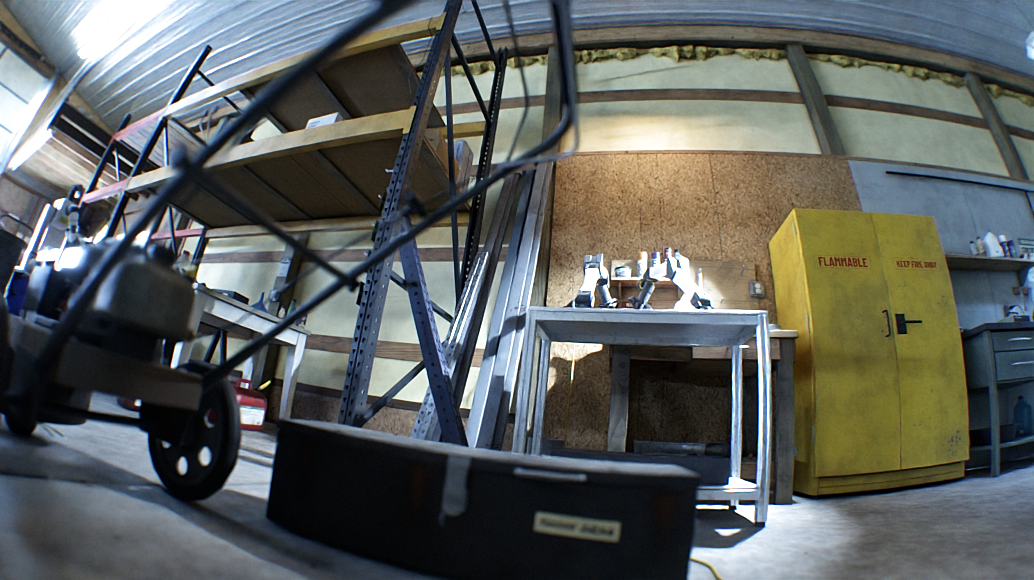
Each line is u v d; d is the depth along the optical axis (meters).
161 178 2.672
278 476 0.829
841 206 2.461
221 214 3.488
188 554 0.504
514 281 2.449
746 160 2.797
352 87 2.992
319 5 3.831
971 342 1.533
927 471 1.376
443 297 3.232
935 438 1.393
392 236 1.787
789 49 3.095
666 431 2.323
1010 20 1.777
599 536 0.663
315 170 2.658
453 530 0.720
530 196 3.170
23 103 3.946
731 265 2.538
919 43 2.636
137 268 0.531
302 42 4.277
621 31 3.574
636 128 3.331
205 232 3.815
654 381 2.452
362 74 2.853
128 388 0.554
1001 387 1.423
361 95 3.077
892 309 1.708
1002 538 0.442
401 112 2.055
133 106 5.312
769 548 0.892
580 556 0.656
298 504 0.796
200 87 4.949
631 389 2.474
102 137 3.570
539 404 1.928
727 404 2.273
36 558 0.269
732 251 2.598
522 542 0.687
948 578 0.398
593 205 3.004
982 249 1.851
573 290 2.812
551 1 0.539
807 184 2.594
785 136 2.931
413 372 2.048
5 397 0.395
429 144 2.296
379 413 3.020
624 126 3.369
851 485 1.519
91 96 5.071
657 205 2.867
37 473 0.501
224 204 3.233
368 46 2.461
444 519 0.731
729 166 2.819
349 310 3.430
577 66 3.772
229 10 3.857
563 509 0.695
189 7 3.774
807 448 1.719
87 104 5.233
